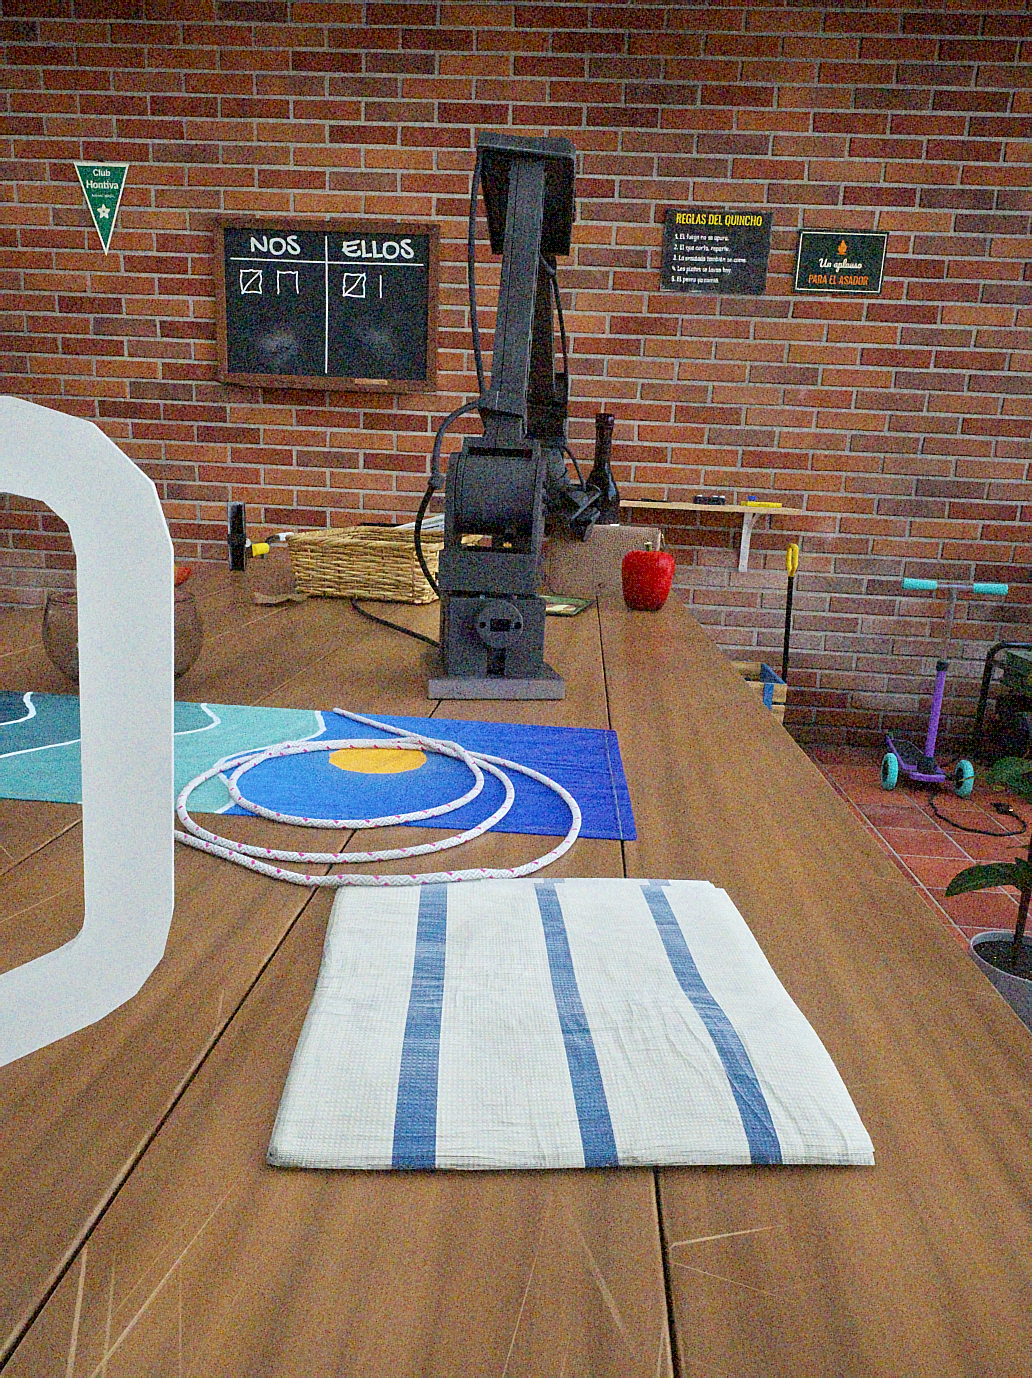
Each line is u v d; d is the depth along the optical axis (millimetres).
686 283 3088
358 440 3292
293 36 3003
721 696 818
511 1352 194
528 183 865
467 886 402
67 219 3187
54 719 642
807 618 3325
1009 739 3017
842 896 422
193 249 3180
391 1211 230
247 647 935
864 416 3151
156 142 3113
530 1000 313
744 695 826
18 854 425
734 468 3227
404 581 1287
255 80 3047
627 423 3217
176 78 3057
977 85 2898
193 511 3394
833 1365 195
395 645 985
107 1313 199
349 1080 265
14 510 3447
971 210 2986
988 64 2887
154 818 219
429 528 1693
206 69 3048
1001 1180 250
